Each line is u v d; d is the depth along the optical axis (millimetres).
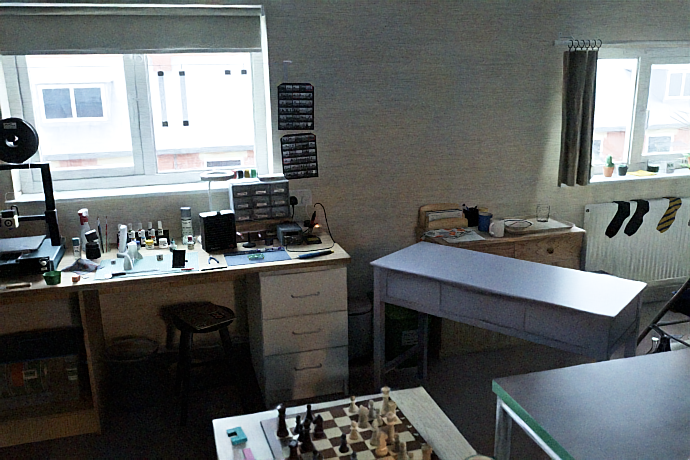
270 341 3051
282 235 3190
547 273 2748
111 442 2891
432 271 2797
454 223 3685
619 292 2513
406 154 3675
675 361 1752
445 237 3521
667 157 4405
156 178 3478
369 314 3574
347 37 3412
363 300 3616
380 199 3701
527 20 3674
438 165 3749
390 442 1540
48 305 3332
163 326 3532
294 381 3141
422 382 3383
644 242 4209
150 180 3472
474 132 3759
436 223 3652
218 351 3644
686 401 1549
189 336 2978
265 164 3625
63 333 3128
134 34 3165
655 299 4449
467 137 3755
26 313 3311
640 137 4301
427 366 3559
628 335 2552
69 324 3387
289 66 3366
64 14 3036
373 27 3438
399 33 3485
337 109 3496
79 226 3276
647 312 4263
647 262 4252
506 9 3622
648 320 4132
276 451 1518
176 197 3375
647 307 4348
